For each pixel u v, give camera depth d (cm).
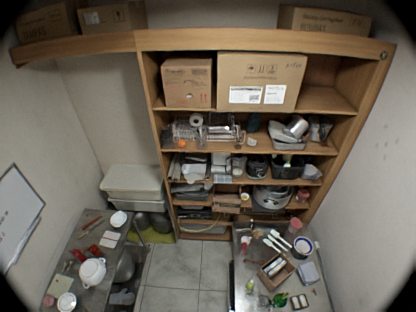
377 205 129.2
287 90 128.6
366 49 111.2
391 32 109.5
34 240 150.9
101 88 188.3
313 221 226.4
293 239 206.7
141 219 270.9
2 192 122.4
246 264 189.3
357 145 154.3
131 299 207.2
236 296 168.3
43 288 153.7
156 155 241.0
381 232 122.8
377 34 124.0
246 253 197.4
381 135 127.7
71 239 182.9
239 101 135.0
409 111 102.9
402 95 107.7
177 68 128.1
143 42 117.8
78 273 159.4
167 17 147.9
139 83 184.0
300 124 164.9
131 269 218.6
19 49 118.9
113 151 240.4
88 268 154.1
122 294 210.7
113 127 217.5
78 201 213.2
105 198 270.7
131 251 251.8
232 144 176.4
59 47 119.6
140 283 237.6
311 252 188.4
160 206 248.4
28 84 143.5
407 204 103.0
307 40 111.9
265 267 182.3
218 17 146.6
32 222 148.9
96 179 248.9
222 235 274.2
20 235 136.0
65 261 165.0
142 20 134.8
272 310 158.5
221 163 201.4
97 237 185.5
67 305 133.0
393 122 116.5
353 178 158.4
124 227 194.1
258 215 253.5
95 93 191.9
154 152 238.1
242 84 127.5
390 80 117.0
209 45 117.6
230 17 146.1
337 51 114.2
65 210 192.0
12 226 129.2
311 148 170.8
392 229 113.1
